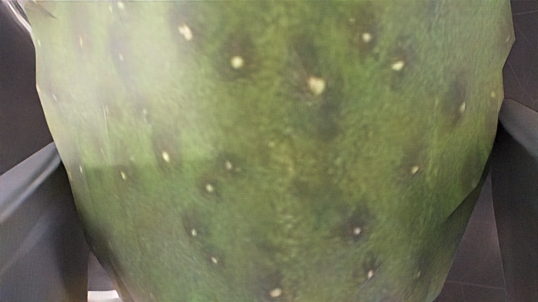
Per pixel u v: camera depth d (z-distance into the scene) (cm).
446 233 13.8
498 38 13.1
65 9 12.5
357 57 11.5
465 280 32.1
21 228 12.8
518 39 29.0
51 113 13.7
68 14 12.5
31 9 13.2
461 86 12.4
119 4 11.7
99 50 12.3
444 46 12.1
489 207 31.1
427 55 11.9
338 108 11.7
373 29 11.4
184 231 12.9
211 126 12.0
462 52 12.3
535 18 28.7
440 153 12.7
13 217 12.6
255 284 12.9
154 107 12.2
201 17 11.3
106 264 14.6
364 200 12.5
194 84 11.8
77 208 14.4
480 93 13.2
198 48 11.5
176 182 12.6
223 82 11.7
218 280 13.1
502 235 14.9
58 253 14.1
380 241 12.9
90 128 13.1
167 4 11.5
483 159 13.7
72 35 12.6
